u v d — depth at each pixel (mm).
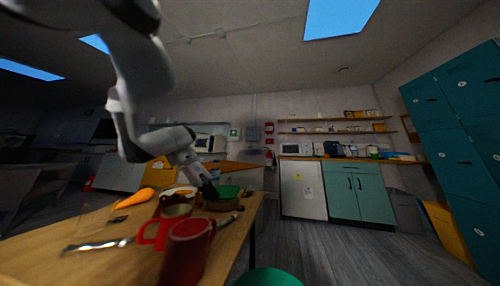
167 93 321
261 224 1239
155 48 270
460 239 935
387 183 1788
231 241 329
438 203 1169
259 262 896
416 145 1587
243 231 369
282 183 1561
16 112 3986
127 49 242
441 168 915
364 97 2281
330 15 1122
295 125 2370
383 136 2002
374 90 2267
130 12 178
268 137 2400
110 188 2049
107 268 251
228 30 1303
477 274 839
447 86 858
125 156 295
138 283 225
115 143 3201
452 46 1207
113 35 221
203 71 2048
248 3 1063
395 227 1292
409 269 865
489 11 985
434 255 983
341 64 1813
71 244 289
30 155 3120
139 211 468
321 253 982
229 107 2841
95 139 3414
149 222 307
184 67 1952
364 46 1486
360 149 2007
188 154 432
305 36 1338
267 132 2404
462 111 792
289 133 2205
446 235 1019
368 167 1429
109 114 3665
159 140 336
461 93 792
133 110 280
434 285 765
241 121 2648
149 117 3271
